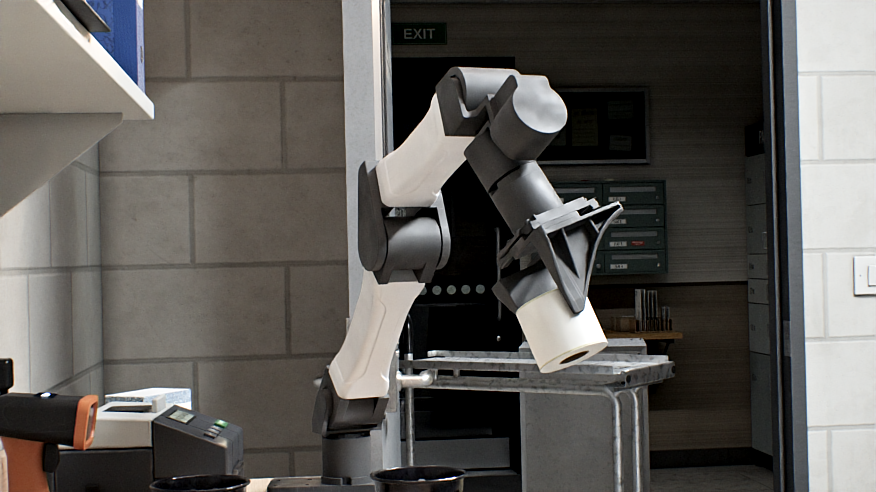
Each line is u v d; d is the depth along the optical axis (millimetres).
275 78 2903
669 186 7510
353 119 1992
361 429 1714
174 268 2874
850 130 3044
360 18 1994
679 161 7518
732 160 7552
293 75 2907
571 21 7460
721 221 7540
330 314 2909
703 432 7513
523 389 3593
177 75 2880
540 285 1328
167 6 2880
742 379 7542
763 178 7093
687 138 7525
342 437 1703
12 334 1939
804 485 3017
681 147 7520
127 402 1710
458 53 7389
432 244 1534
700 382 7515
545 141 1267
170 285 2873
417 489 1329
